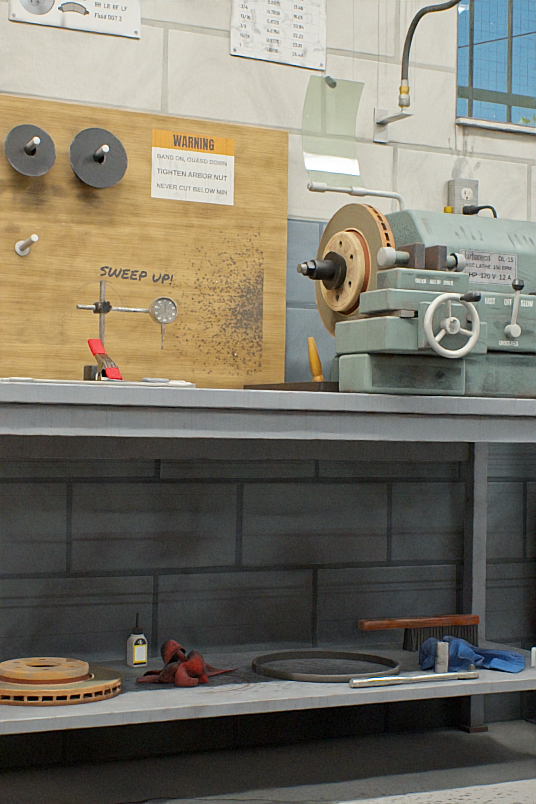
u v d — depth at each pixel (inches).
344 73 131.65
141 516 121.92
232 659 120.27
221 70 125.85
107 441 118.42
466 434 110.62
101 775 114.96
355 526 131.77
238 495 126.28
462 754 124.78
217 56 125.68
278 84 128.48
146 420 98.24
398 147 134.39
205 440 122.56
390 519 133.59
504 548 139.60
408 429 108.15
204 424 100.27
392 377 106.84
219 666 116.57
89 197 118.39
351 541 131.55
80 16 119.61
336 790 111.43
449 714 136.39
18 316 115.47
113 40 121.17
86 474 119.67
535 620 141.27
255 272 125.44
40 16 117.99
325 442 128.05
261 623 127.16
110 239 119.21
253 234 125.42
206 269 123.28
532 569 141.16
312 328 129.83
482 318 112.83
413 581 134.63
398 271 106.24
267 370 125.94
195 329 122.74
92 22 120.10
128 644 115.65
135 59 122.09
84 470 119.59
